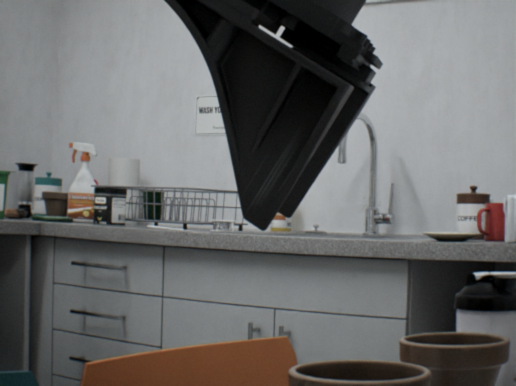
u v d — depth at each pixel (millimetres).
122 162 3341
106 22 3703
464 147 2842
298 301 2398
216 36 437
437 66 2926
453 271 2471
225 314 2512
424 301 2317
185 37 3477
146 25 3587
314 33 490
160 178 3452
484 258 2108
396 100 2987
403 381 708
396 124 2975
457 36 2903
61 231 2822
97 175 3622
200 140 3377
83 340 2774
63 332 2823
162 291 2638
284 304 2418
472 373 915
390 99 2998
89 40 3741
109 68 3661
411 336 997
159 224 3423
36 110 3713
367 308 2291
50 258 2890
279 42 427
